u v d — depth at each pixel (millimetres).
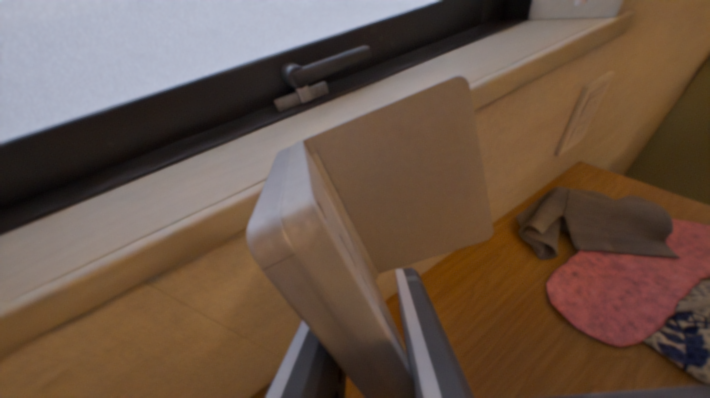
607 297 288
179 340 193
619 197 406
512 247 377
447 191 119
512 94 251
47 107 183
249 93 236
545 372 261
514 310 312
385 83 253
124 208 166
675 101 666
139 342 174
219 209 142
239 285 195
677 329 256
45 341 140
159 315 171
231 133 226
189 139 237
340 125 102
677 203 376
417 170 113
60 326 140
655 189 403
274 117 235
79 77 184
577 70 294
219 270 177
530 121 301
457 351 291
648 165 786
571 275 318
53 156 190
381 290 336
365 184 116
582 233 350
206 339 208
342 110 220
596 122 427
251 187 154
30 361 142
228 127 240
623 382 244
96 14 172
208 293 183
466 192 119
